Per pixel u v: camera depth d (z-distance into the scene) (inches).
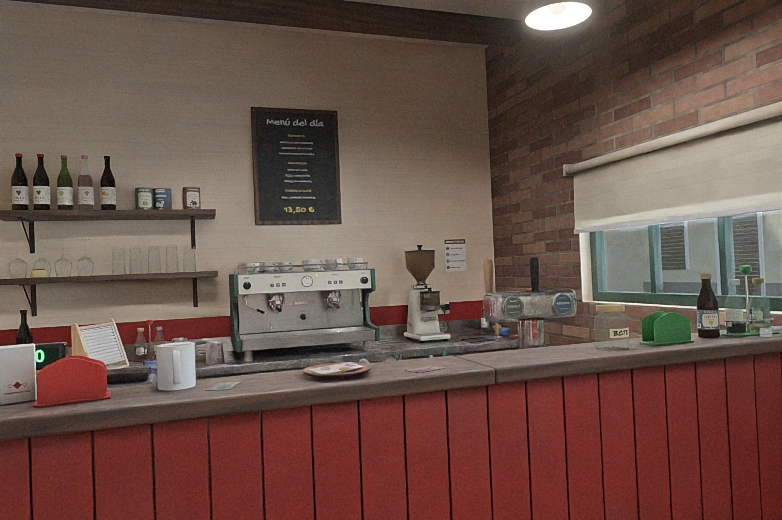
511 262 147.59
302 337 118.21
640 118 103.42
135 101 129.24
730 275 90.89
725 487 66.44
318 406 51.94
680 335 66.76
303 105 141.18
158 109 130.70
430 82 152.00
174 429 48.11
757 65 81.74
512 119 144.82
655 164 99.59
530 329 69.87
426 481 54.99
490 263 73.74
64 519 45.37
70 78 125.27
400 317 147.43
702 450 65.55
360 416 53.13
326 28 127.70
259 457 50.20
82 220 124.50
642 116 102.95
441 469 55.51
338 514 52.22
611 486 61.57
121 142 128.08
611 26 109.88
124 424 45.14
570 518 59.82
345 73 144.77
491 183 156.16
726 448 66.66
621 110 107.94
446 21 133.38
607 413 61.68
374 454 53.43
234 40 136.45
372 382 51.59
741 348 65.24
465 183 154.33
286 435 50.94
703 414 65.75
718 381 66.58
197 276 122.40
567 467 59.95
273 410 50.66
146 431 47.42
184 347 51.59
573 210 122.65
